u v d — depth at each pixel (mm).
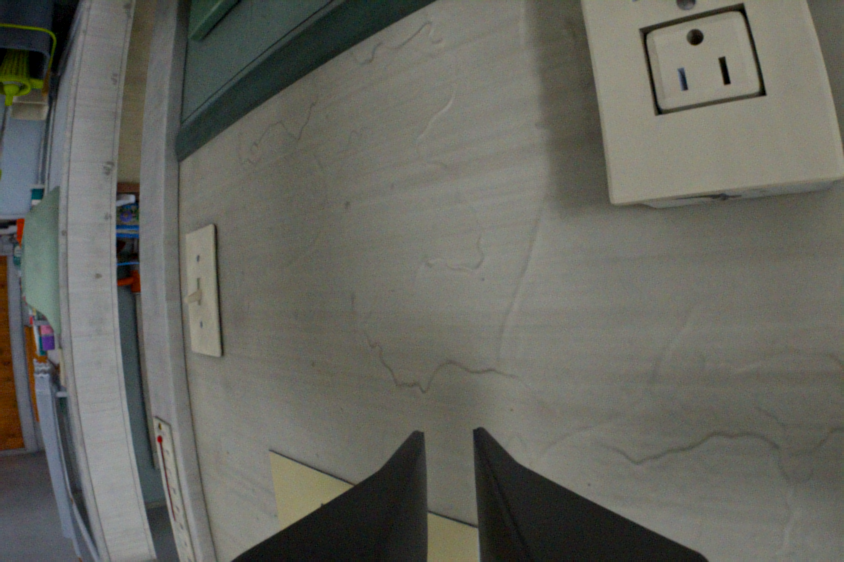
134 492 1331
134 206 1641
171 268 478
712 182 120
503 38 209
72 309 1249
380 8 255
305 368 322
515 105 207
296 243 325
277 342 346
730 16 111
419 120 246
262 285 359
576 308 192
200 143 437
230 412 412
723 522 149
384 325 268
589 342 188
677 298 164
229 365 406
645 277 172
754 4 106
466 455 232
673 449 164
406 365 257
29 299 1229
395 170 259
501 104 212
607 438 183
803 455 131
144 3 1509
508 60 208
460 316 232
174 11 479
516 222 210
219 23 427
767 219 141
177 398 473
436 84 238
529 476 84
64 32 1692
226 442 424
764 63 107
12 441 2974
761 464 141
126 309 2413
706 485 154
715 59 116
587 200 187
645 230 171
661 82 128
